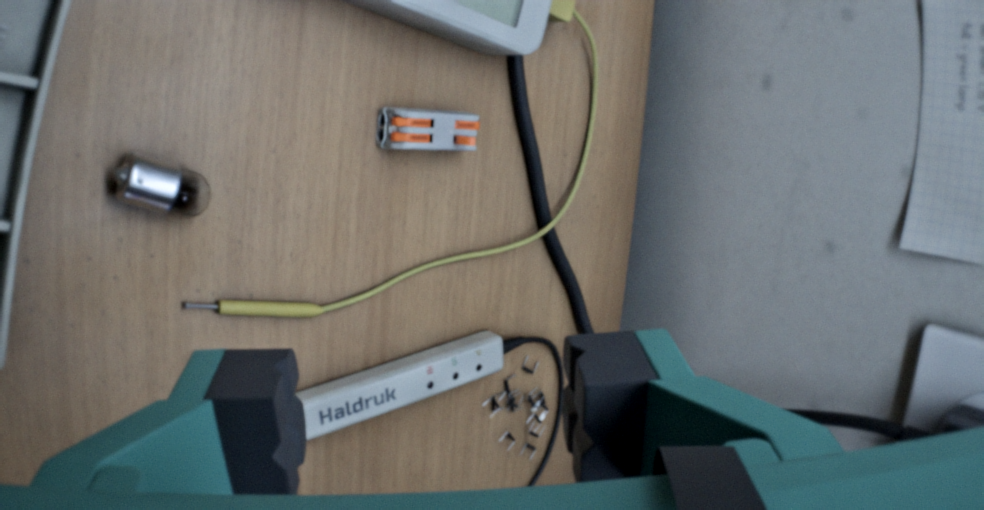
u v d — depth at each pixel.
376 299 0.298
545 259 0.349
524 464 0.368
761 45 0.339
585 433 0.106
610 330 0.386
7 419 0.216
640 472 0.104
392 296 0.303
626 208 0.375
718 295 0.368
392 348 0.308
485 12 0.274
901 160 0.291
